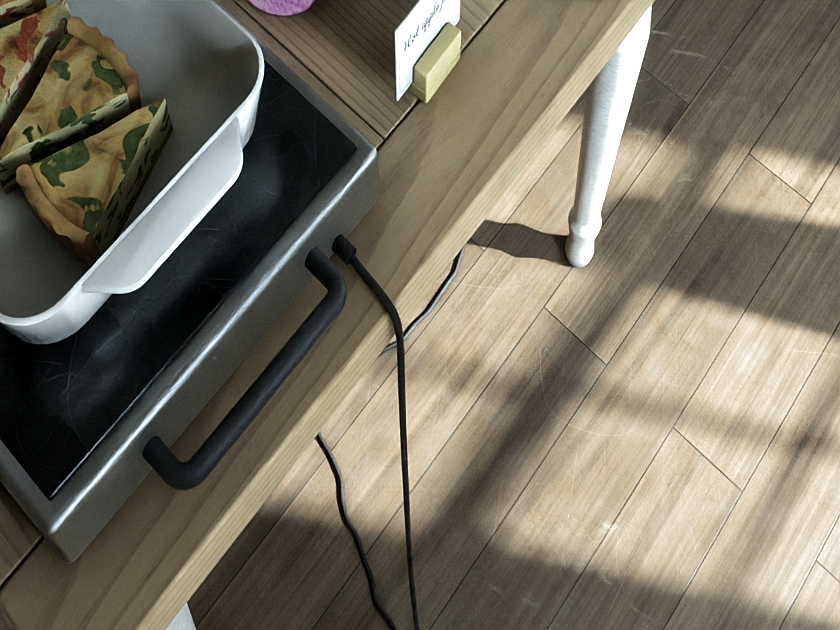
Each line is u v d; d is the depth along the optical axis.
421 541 1.460
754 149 1.753
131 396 0.639
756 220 1.694
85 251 0.644
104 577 0.658
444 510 1.479
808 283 1.647
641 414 1.547
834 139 1.766
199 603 1.417
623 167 1.732
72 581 0.656
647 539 1.468
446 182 0.788
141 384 0.642
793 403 1.560
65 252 0.673
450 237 0.772
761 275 1.652
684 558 1.458
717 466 1.516
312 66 0.831
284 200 0.700
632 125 1.768
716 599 1.435
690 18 1.870
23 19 0.718
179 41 0.742
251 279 0.679
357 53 0.838
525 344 1.591
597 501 1.490
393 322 0.742
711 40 1.850
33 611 0.648
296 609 1.416
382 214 0.775
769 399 1.562
